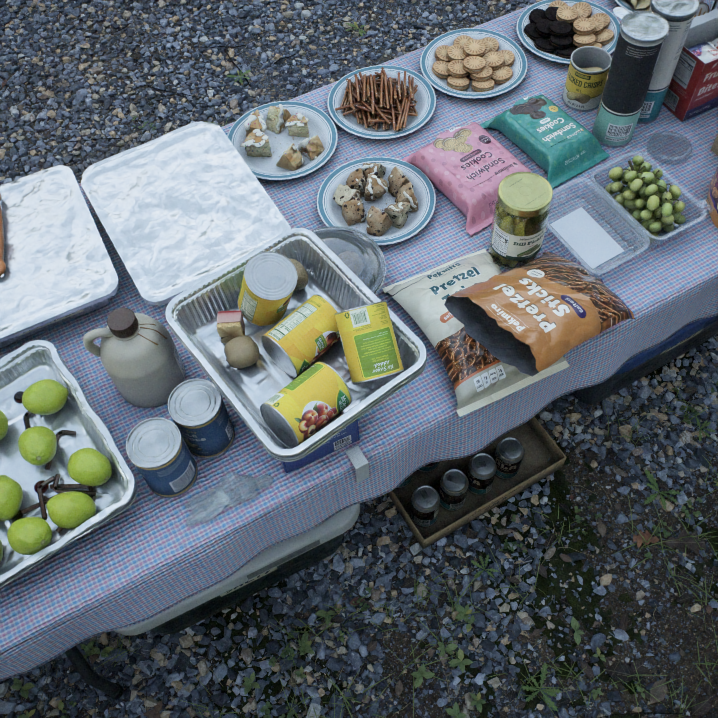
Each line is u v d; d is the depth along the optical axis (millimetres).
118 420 1222
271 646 1750
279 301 1115
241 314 1174
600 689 1669
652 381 2066
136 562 1102
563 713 1655
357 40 2848
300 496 1157
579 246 1362
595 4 1691
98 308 1325
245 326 1201
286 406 1029
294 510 1176
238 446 1191
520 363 1122
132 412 1228
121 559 1105
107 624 1143
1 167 2583
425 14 2916
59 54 2876
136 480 1168
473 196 1374
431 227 1403
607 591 1789
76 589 1085
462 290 1164
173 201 1360
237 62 2821
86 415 1148
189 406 1107
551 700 1675
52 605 1074
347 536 1882
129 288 1356
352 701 1689
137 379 1152
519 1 2940
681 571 1778
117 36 2914
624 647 1724
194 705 1698
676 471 1930
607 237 1365
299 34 2884
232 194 1367
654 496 1889
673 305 1327
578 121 1531
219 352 1180
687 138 1496
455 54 1609
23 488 1125
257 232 1324
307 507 1190
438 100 1577
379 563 1846
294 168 1469
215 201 1358
